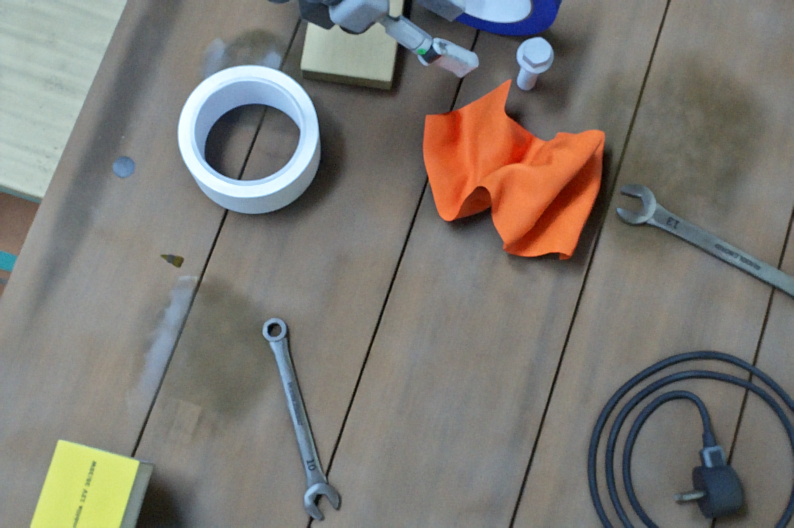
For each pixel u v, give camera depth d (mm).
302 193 807
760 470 766
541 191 753
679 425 773
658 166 815
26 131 872
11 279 789
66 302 786
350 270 795
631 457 767
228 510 755
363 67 809
